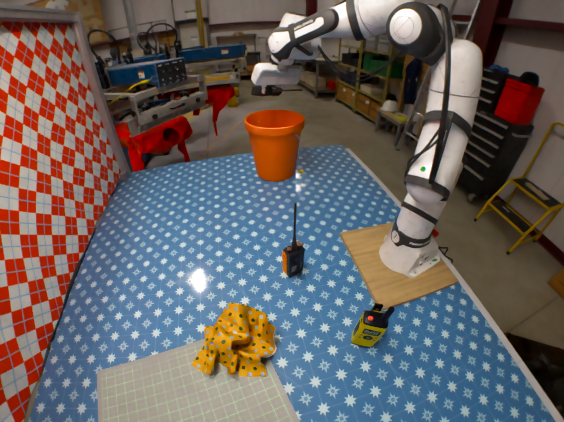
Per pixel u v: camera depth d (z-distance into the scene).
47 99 0.618
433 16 0.327
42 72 0.583
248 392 0.476
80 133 0.831
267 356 0.523
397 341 0.554
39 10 0.486
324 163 1.253
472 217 2.112
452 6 1.982
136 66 1.221
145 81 1.093
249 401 0.460
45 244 0.595
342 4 0.472
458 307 0.608
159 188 1.108
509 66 1.768
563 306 1.263
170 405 0.442
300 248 0.674
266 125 1.140
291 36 0.570
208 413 0.436
